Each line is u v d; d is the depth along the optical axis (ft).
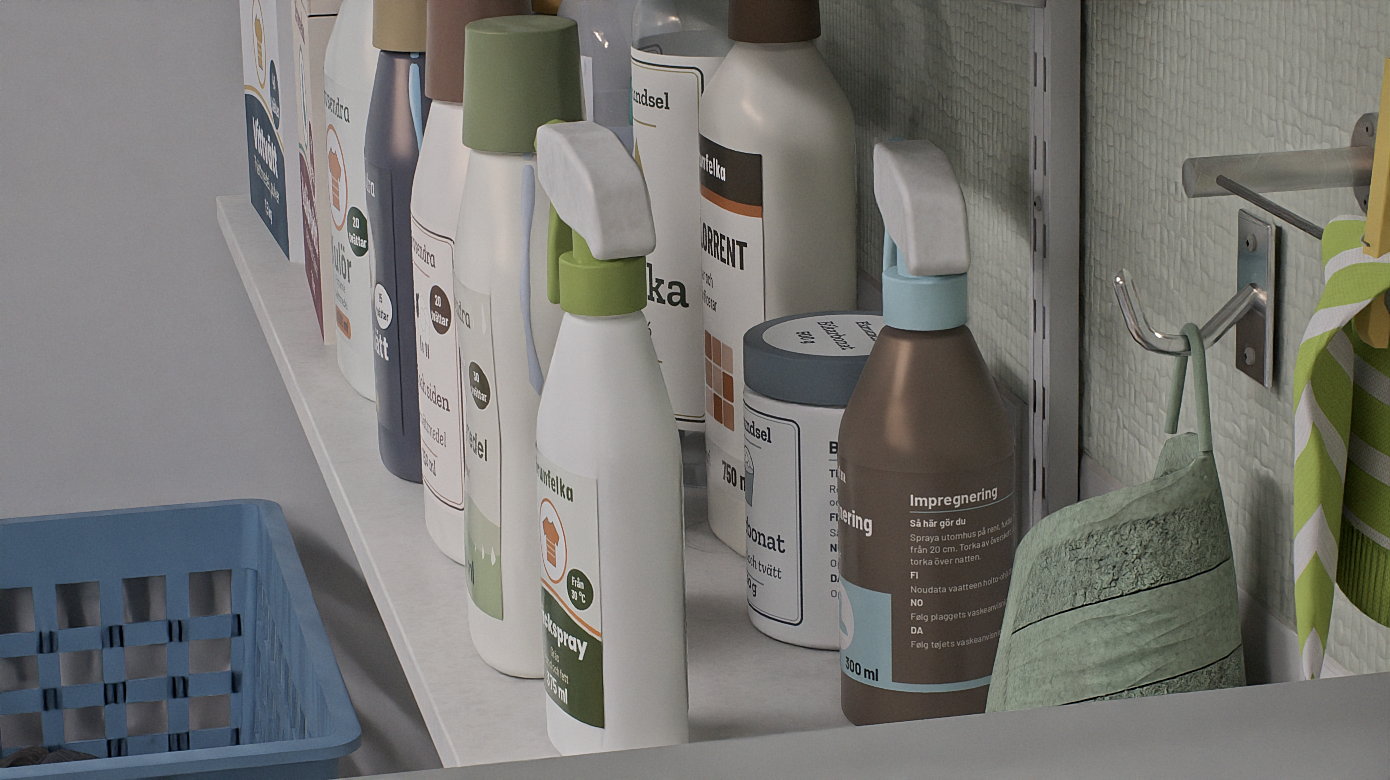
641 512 4.018
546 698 4.230
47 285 7.645
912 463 4.117
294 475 7.878
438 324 4.856
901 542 4.146
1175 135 3.922
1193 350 3.647
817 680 4.442
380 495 5.288
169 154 7.631
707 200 4.888
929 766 0.216
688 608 4.733
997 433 4.152
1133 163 4.071
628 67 6.359
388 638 8.026
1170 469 3.740
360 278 5.750
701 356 5.205
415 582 4.872
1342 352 2.930
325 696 6.519
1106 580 3.674
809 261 4.782
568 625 4.099
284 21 6.741
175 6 7.551
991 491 4.153
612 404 4.005
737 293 4.823
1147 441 4.100
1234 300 3.666
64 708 7.739
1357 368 3.018
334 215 5.863
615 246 3.954
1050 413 4.308
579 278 4.016
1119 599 3.665
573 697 4.117
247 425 7.825
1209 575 3.647
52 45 7.515
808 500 4.493
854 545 4.193
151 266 7.685
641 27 6.927
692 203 5.146
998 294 4.656
